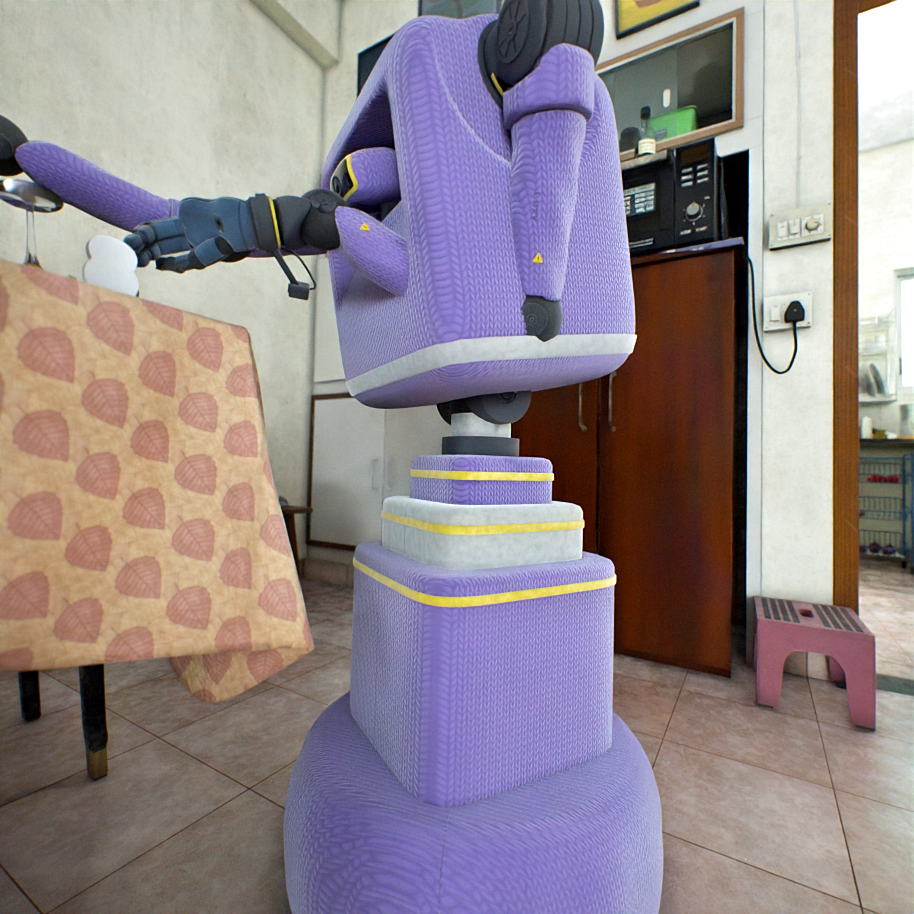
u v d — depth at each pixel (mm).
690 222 1512
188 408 531
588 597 714
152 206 739
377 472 2352
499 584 635
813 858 775
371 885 557
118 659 469
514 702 644
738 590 1961
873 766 1027
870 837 824
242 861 741
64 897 672
